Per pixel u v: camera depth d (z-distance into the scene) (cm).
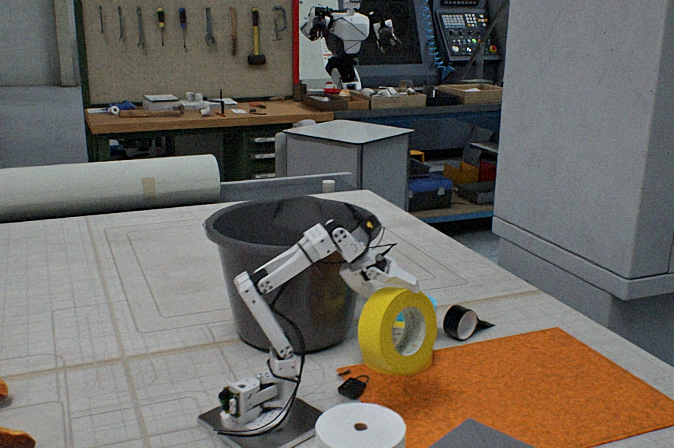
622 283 189.5
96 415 121.7
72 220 225.4
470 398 127.3
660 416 122.4
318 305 137.9
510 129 227.9
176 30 411.3
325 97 418.1
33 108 965.0
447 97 425.6
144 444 114.1
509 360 140.8
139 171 241.6
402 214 235.5
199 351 143.9
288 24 434.3
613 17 182.7
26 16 1170.2
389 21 489.3
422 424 119.5
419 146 667.7
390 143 329.2
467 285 178.3
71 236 210.7
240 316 143.1
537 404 125.7
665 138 178.8
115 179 238.1
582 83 195.6
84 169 236.8
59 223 222.4
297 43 438.2
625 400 127.2
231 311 162.2
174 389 130.0
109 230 216.4
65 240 207.2
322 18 459.7
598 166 193.2
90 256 194.9
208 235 138.9
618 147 185.8
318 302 137.6
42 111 941.6
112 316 159.0
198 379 133.5
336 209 158.7
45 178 231.1
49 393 128.2
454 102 428.4
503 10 657.8
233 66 429.2
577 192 202.0
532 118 217.1
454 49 646.8
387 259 116.5
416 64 650.3
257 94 439.4
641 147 178.6
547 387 131.2
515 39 220.7
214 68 425.4
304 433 115.0
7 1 1154.1
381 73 637.1
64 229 216.8
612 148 187.8
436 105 424.7
